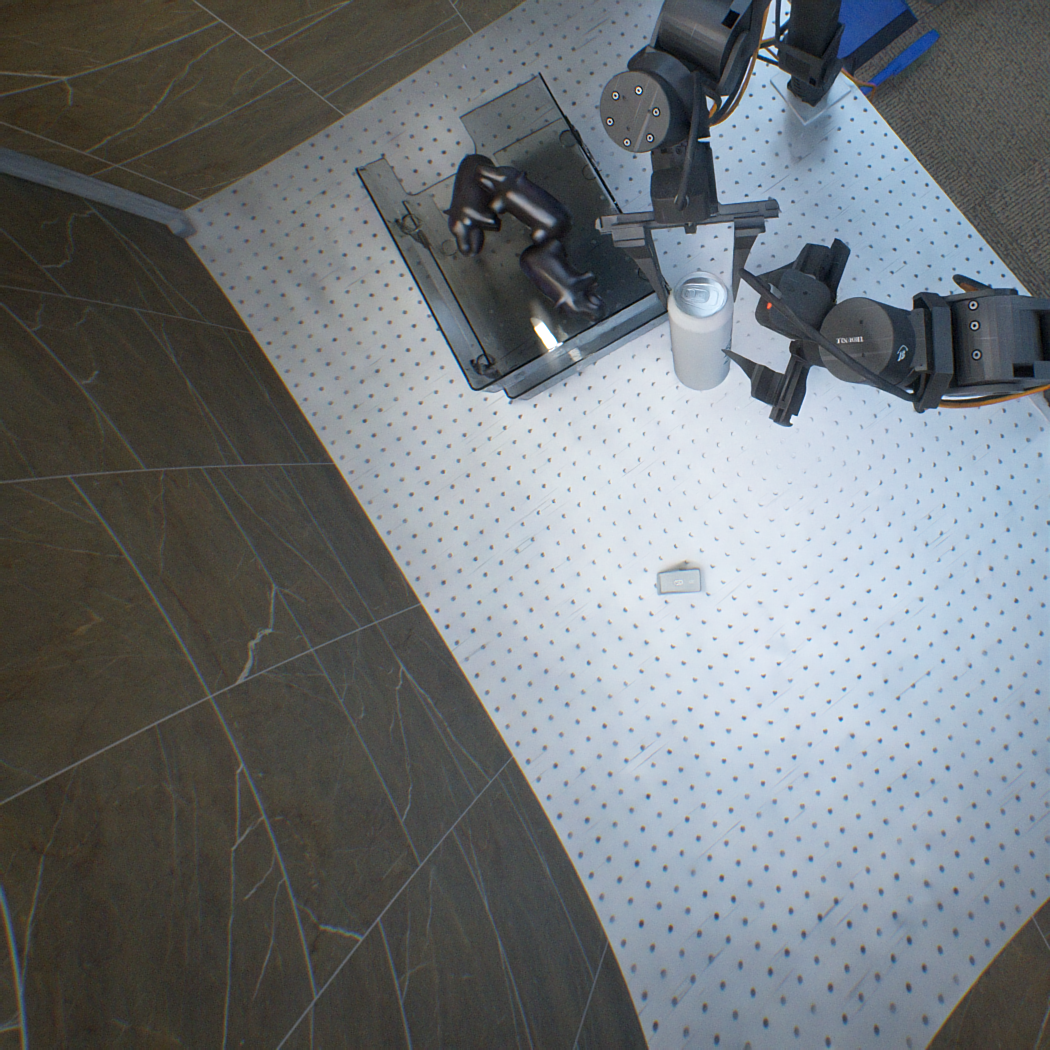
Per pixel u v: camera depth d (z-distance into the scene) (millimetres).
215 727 636
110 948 544
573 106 1111
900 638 966
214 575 719
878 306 501
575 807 934
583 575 984
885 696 953
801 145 1096
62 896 540
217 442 839
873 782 935
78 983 532
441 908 722
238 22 901
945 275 1056
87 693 592
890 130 1099
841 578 980
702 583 981
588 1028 822
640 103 571
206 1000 566
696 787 936
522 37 1133
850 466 1007
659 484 1005
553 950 821
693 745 945
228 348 978
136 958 550
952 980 901
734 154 1094
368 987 642
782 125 1102
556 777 940
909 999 898
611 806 933
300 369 1040
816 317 556
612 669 962
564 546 991
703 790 935
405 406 1029
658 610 975
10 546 620
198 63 918
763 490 1002
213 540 744
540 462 1012
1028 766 937
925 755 940
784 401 621
